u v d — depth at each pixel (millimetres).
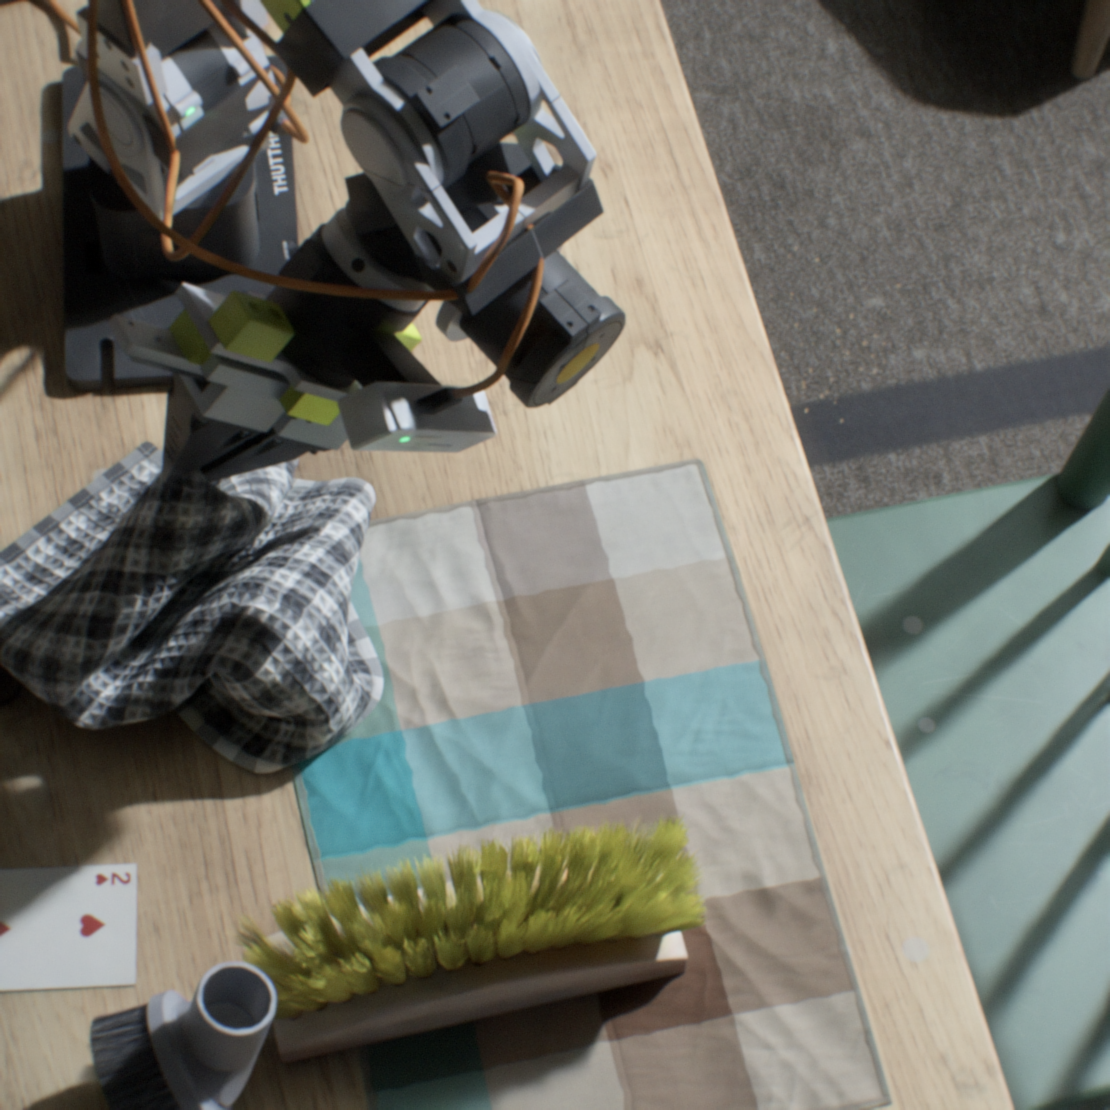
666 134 1709
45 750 1515
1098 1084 1765
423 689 1536
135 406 1613
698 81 2678
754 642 1554
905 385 2531
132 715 1492
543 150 1351
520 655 1546
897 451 2500
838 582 1574
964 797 1851
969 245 2601
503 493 1594
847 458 2495
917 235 2605
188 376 1395
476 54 1288
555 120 1314
